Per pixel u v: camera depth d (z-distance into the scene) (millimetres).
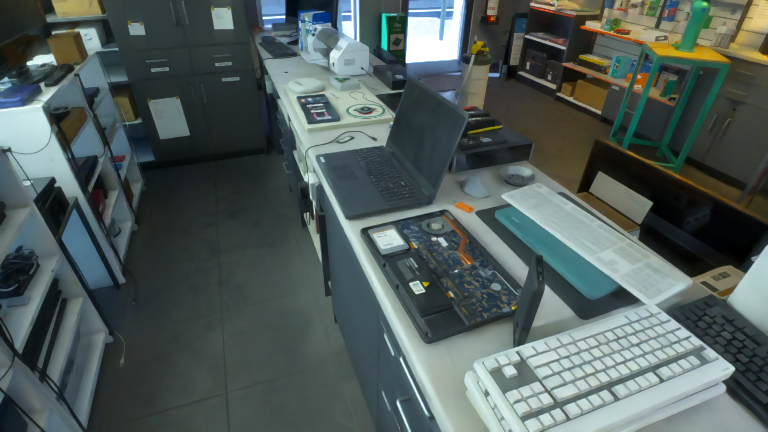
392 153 1282
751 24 2907
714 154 3012
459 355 679
